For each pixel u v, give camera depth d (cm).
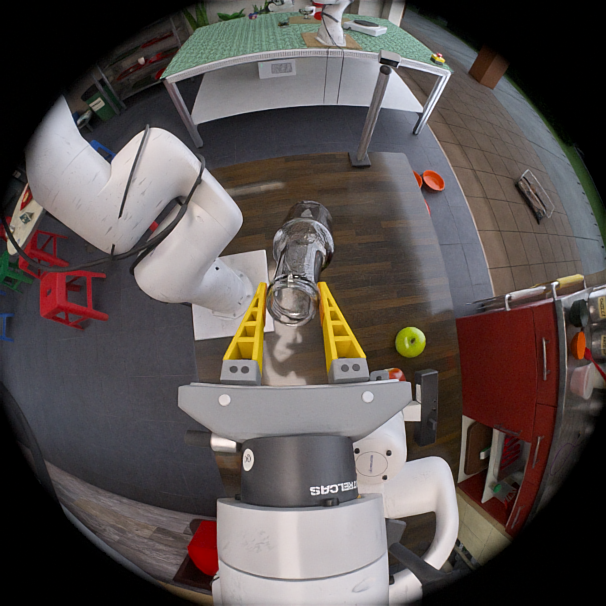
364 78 133.7
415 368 54.9
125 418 119.1
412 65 80.3
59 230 140.8
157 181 19.2
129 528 73.7
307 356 55.5
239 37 81.4
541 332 53.4
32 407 114.3
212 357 55.4
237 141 147.8
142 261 24.7
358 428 9.4
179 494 111.6
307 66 136.2
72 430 114.7
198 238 26.3
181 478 113.9
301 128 149.4
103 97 129.0
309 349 55.7
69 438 113.1
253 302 15.7
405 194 61.9
